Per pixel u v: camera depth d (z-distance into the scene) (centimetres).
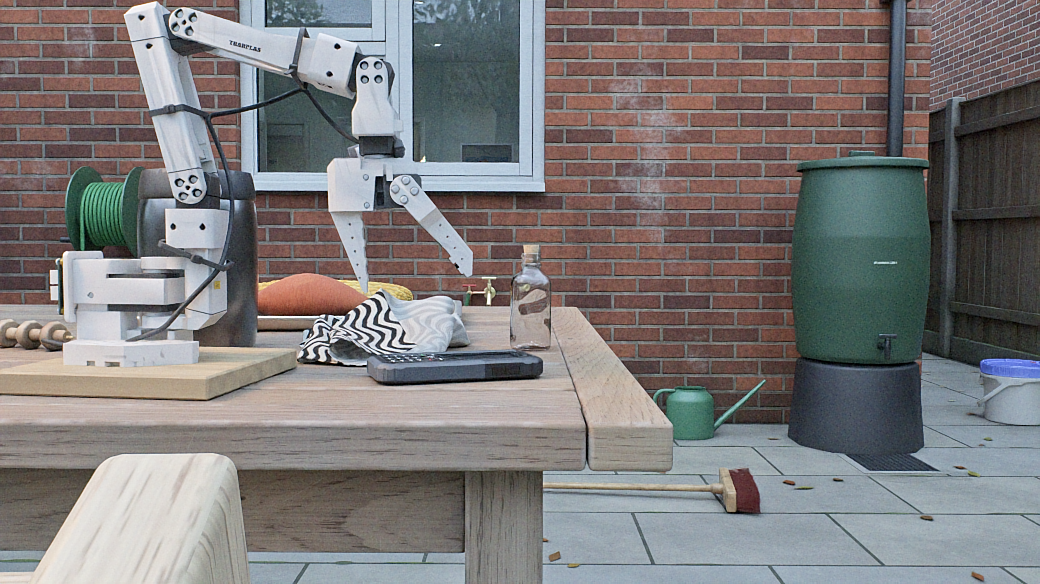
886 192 350.3
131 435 52.7
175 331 66.8
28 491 58.9
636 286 412.4
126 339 67.0
